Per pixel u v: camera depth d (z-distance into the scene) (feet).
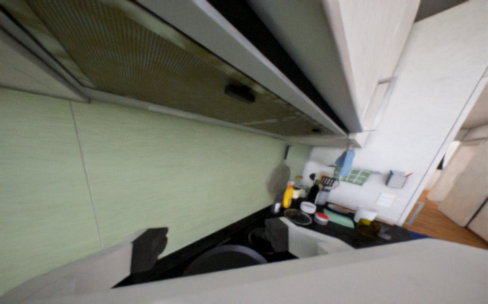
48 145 0.659
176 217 1.288
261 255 1.421
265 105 0.585
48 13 0.213
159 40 0.251
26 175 0.641
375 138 2.450
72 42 0.278
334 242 0.179
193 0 0.171
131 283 1.045
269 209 2.503
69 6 0.198
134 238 0.191
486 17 1.620
